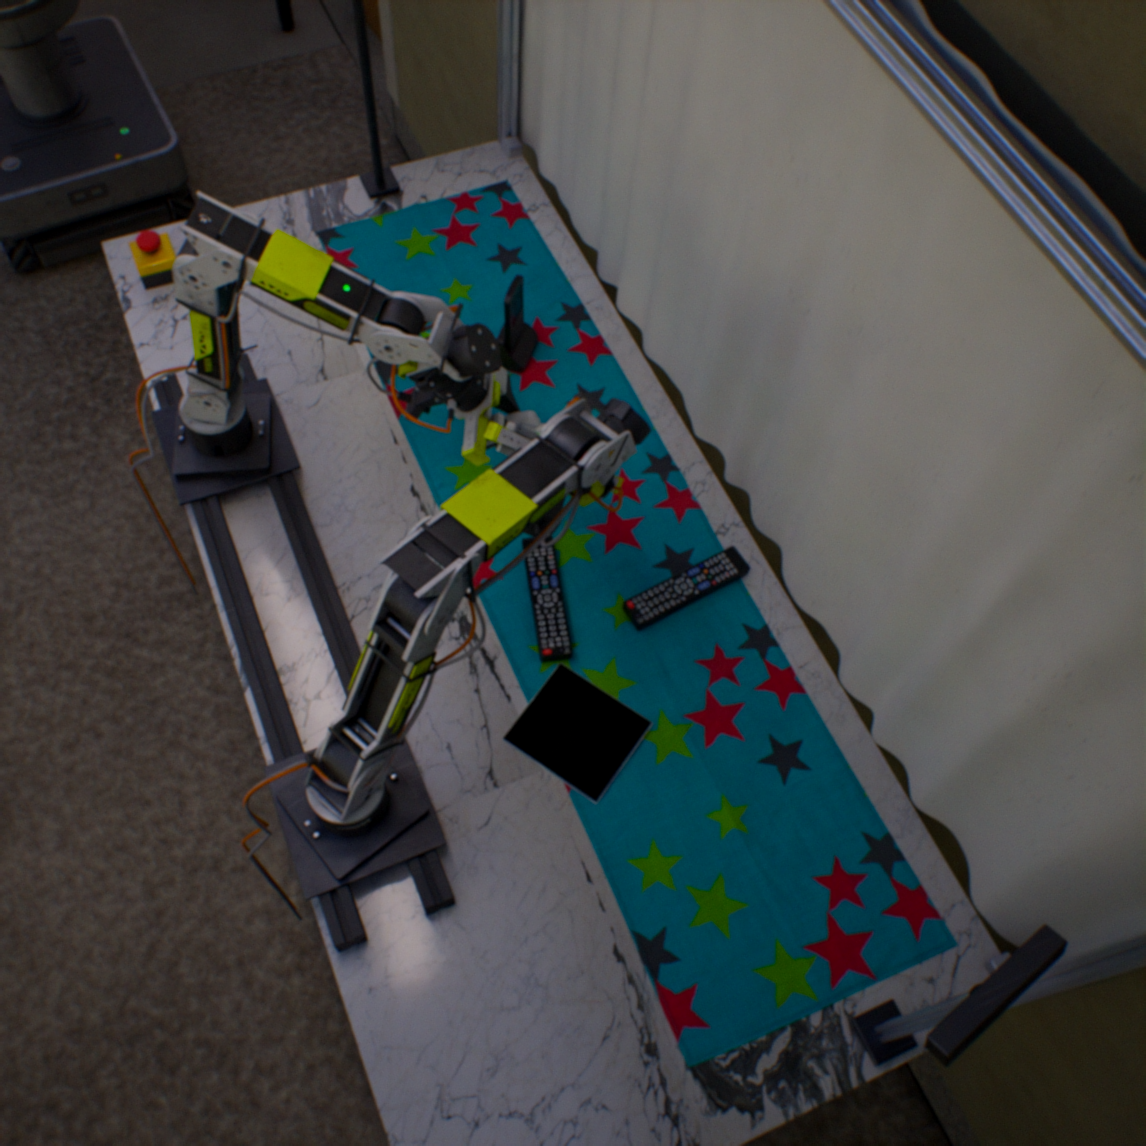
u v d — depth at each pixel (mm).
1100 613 1005
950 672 1276
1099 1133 1487
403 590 1103
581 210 1906
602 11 1560
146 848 2194
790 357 1419
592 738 1483
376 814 1325
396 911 1368
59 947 2094
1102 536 977
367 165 3182
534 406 1762
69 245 2878
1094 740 1097
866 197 1133
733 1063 1295
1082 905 1198
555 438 1179
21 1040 2012
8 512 2565
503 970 1338
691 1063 1293
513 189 2006
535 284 1892
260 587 1585
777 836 1431
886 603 1358
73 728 2311
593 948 1355
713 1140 1254
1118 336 820
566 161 1906
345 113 3290
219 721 2331
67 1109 1959
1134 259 831
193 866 2180
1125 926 1156
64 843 2192
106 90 2884
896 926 1379
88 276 2935
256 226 1271
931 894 1402
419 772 1458
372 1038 1295
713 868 1407
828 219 1220
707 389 1649
